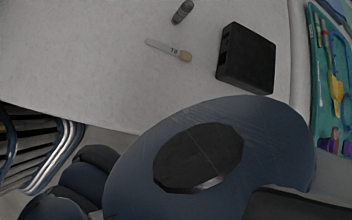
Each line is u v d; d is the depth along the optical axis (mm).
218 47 251
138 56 214
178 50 227
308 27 336
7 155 319
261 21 285
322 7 387
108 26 203
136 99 211
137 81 212
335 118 354
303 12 341
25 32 165
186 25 237
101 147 74
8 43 155
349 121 391
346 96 388
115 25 206
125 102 207
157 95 220
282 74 293
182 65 232
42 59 174
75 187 58
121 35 208
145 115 214
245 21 272
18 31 160
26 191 658
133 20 213
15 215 751
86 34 194
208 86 242
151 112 216
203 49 243
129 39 211
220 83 249
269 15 294
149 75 218
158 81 221
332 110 349
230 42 228
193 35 239
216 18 254
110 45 203
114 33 205
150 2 222
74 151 952
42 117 633
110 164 70
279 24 302
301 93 310
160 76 222
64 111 183
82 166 65
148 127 214
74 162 72
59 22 181
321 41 324
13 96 160
